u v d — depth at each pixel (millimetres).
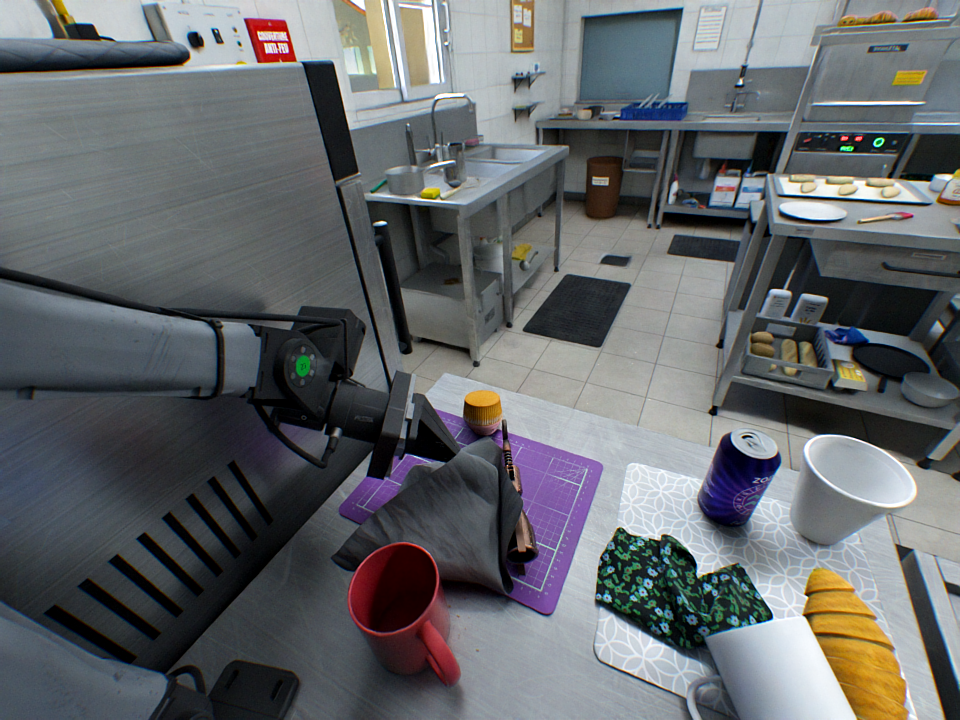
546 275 3173
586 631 414
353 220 539
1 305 171
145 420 371
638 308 2704
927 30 1243
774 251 1416
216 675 398
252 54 1414
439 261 2910
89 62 415
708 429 1823
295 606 446
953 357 1739
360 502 545
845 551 464
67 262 300
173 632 444
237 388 296
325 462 377
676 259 3301
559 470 571
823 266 1358
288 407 370
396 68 2202
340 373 425
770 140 3670
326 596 453
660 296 2821
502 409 681
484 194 1840
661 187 4191
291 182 445
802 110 1633
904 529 1413
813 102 2922
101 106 297
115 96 303
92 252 312
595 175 3959
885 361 1762
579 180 4592
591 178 4010
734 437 449
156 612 422
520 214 2493
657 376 2134
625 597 427
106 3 1129
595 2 3678
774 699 303
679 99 3800
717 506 480
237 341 291
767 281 1477
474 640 412
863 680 335
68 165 289
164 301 363
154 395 247
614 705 366
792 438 1760
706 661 387
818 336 1840
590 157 4410
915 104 2673
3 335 172
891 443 1714
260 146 406
